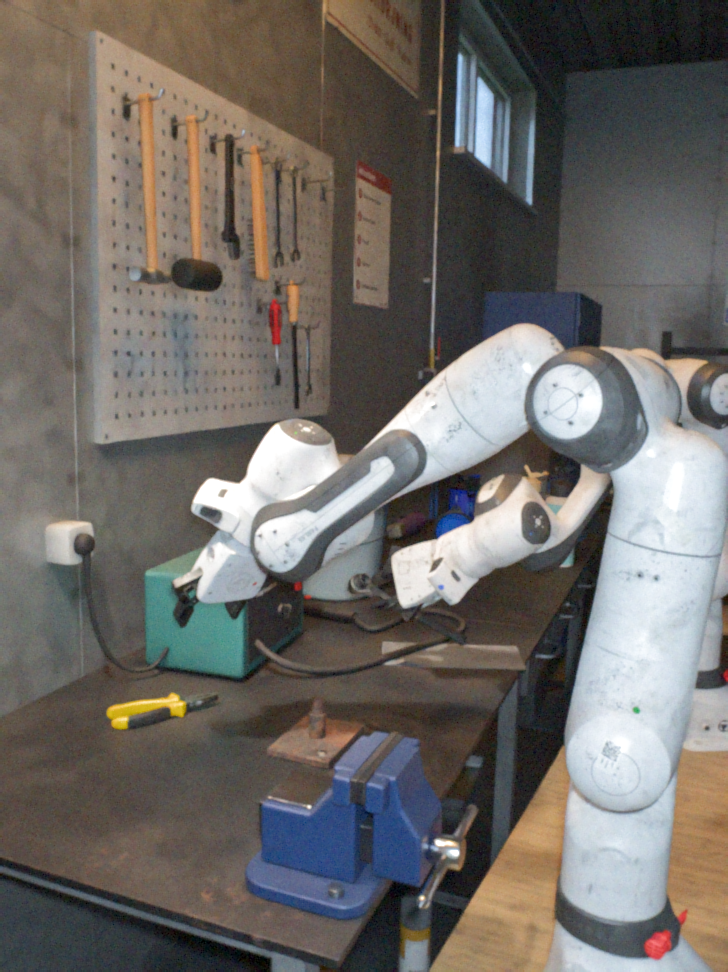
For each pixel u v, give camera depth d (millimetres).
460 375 920
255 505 1113
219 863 990
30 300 1362
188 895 928
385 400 2918
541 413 805
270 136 2009
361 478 948
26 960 1462
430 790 964
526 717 3515
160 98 1606
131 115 1531
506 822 1964
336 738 1300
